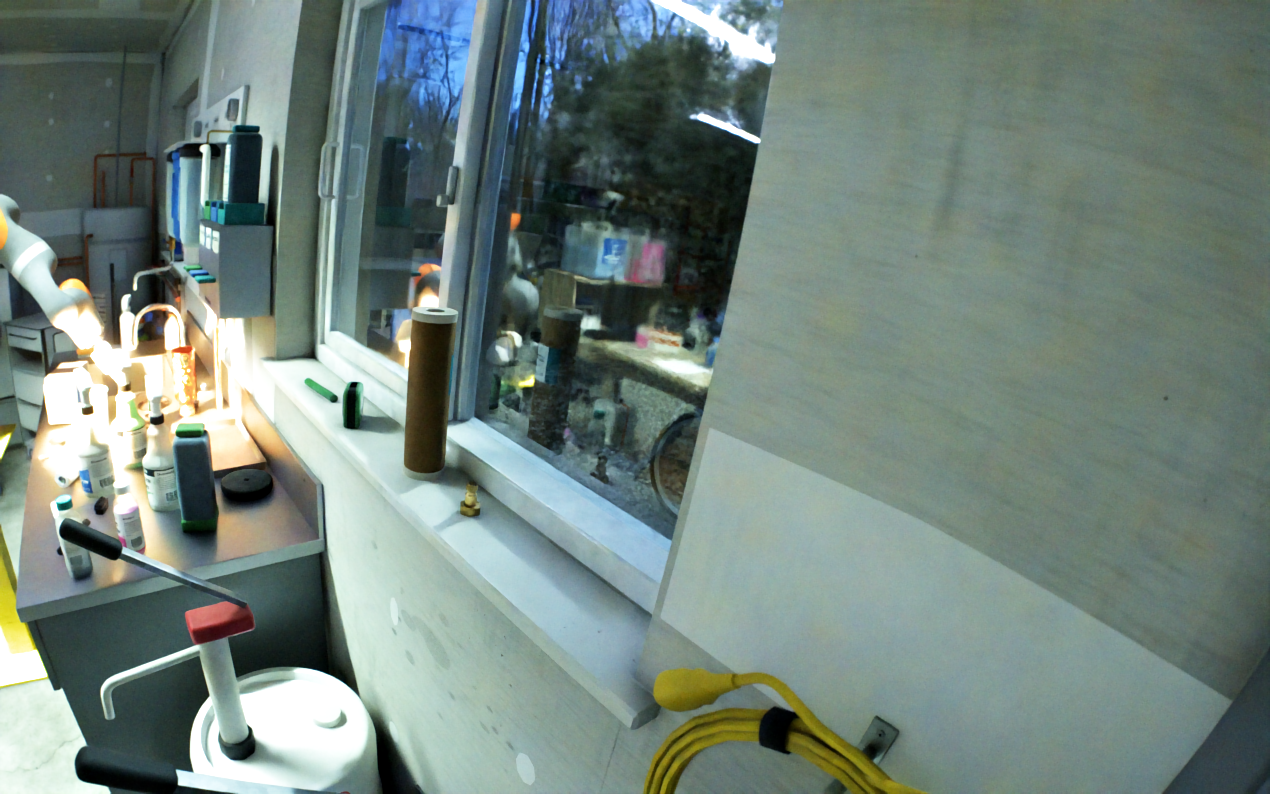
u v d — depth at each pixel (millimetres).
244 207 1209
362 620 1193
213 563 1124
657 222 8645
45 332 2624
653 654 573
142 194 3563
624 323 7732
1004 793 329
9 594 1664
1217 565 221
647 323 8002
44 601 902
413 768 1156
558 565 770
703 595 513
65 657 970
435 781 1078
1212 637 225
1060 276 267
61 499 930
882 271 349
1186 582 236
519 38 796
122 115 3205
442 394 875
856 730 417
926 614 365
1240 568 211
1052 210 261
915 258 331
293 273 1315
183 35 2461
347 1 1056
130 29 2526
